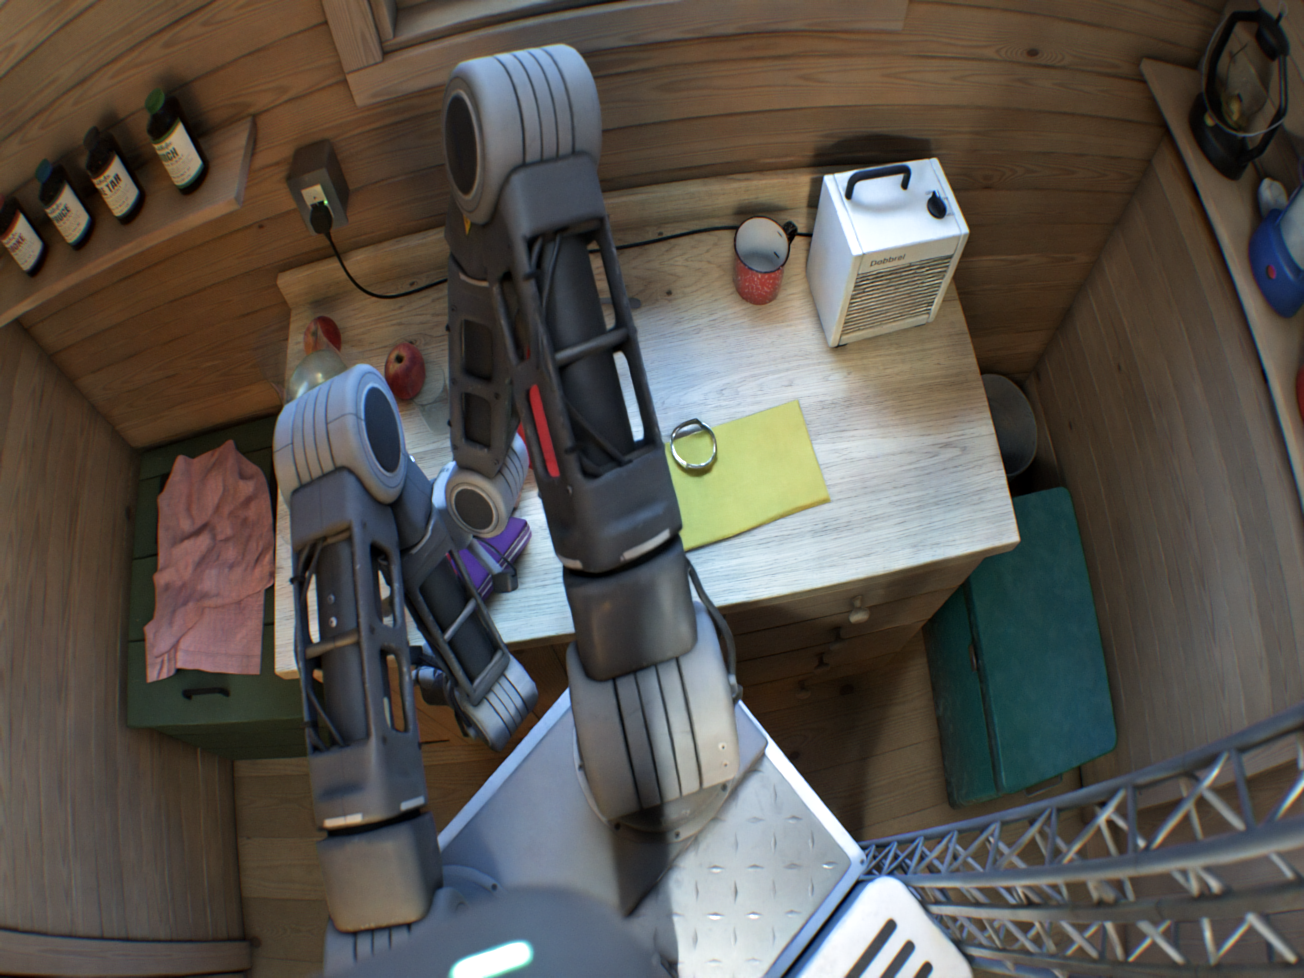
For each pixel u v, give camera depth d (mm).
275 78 882
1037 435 1957
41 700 1043
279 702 1347
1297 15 688
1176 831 1426
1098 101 1116
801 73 1066
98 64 729
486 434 710
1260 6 780
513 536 1072
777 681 1676
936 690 1851
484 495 733
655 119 1112
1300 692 910
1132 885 1618
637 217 1257
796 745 1862
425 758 1863
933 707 1877
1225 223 870
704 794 632
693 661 544
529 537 1111
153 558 1438
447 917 123
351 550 578
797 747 1860
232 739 1567
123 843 1241
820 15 956
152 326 1207
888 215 1028
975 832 1771
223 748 1656
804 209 1293
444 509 768
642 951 126
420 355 1163
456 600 757
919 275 1195
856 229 1020
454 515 761
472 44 916
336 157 1031
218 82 849
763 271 1158
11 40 608
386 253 1207
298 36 841
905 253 1029
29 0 581
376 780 512
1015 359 1882
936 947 638
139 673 1358
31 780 961
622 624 528
